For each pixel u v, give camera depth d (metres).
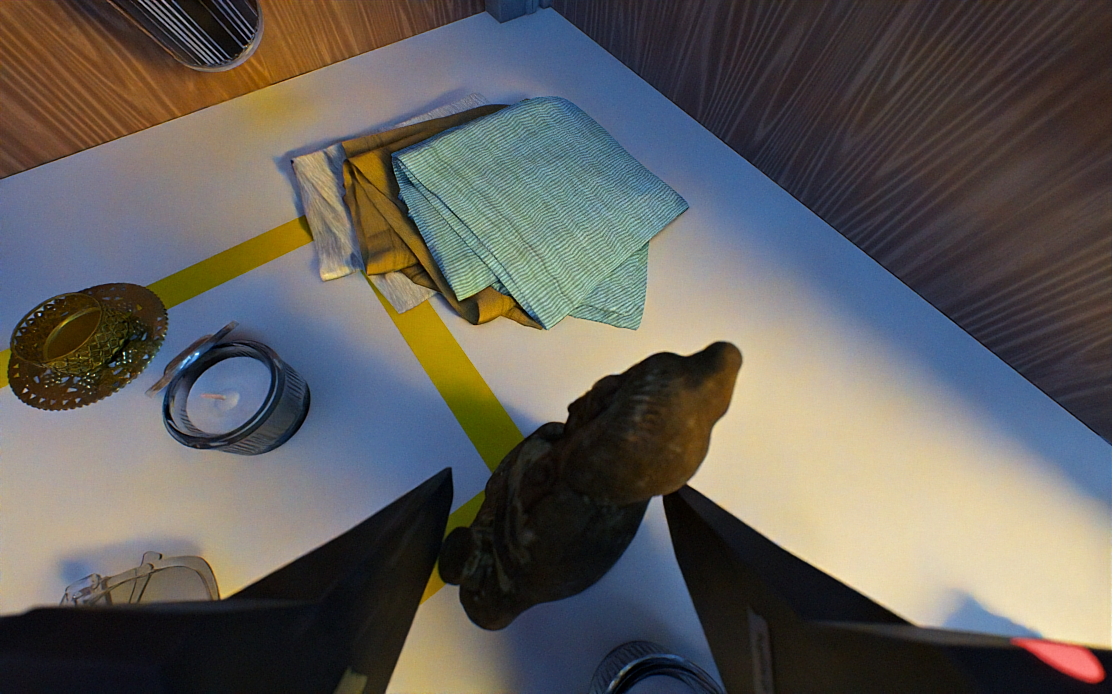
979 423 0.224
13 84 0.250
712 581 0.087
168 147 0.295
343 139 0.304
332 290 0.247
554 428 0.106
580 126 0.283
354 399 0.218
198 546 0.186
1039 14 0.168
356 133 0.308
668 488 0.087
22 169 0.281
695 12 0.283
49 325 0.224
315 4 0.308
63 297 0.240
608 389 0.094
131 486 0.196
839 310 0.253
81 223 0.263
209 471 0.200
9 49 0.239
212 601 0.059
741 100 0.289
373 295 0.247
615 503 0.091
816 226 0.282
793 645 0.063
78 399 0.214
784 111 0.269
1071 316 0.207
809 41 0.238
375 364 0.227
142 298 0.240
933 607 0.185
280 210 0.273
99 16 0.250
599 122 0.322
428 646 0.173
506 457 0.168
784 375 0.232
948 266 0.239
